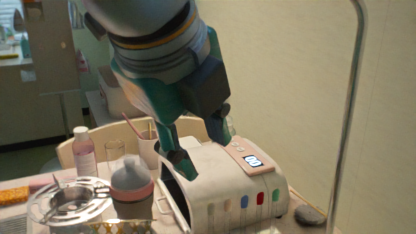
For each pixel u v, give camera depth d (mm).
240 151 761
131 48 239
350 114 508
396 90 525
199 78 253
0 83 2321
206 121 374
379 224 598
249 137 971
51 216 632
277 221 713
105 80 1363
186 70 254
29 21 1784
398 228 564
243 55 925
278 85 802
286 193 701
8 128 2442
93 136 984
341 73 620
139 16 218
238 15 914
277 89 808
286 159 823
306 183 768
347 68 605
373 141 580
